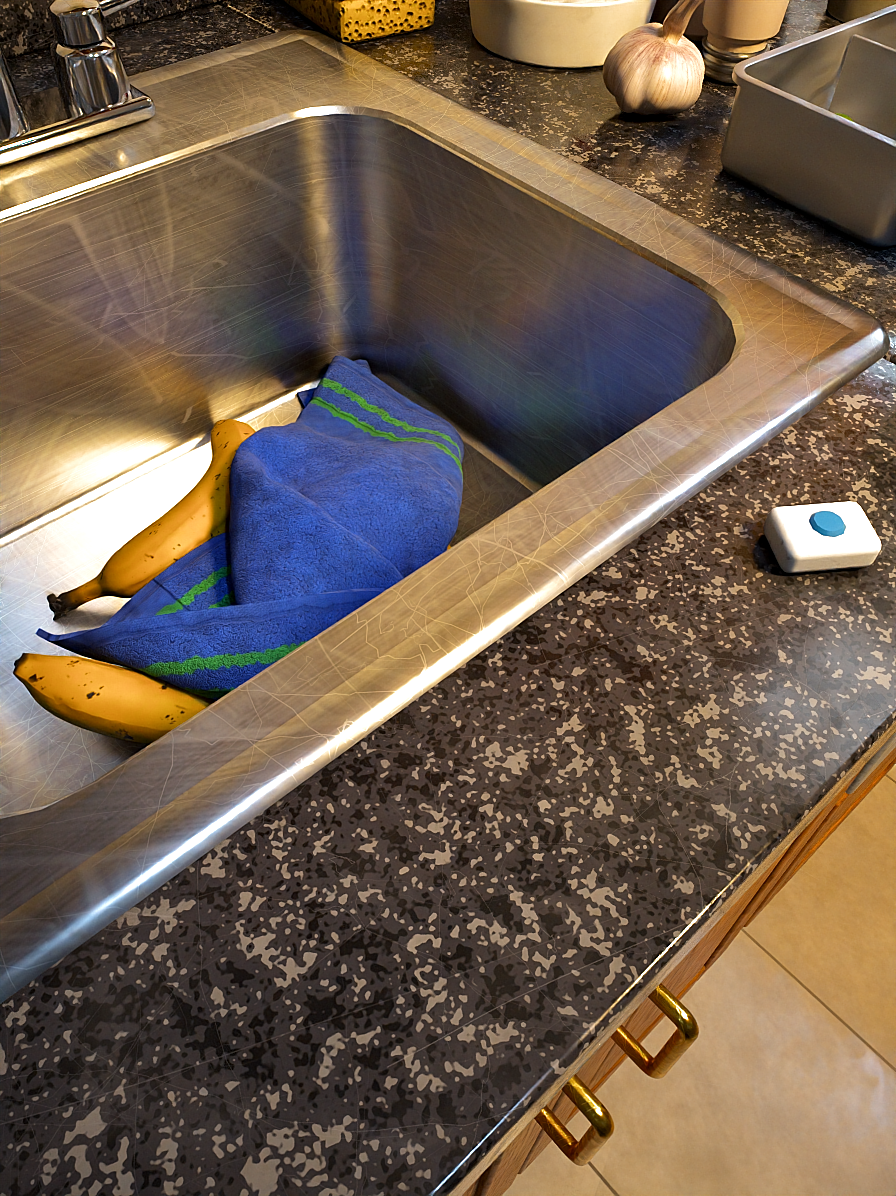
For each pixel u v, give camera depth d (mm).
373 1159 209
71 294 497
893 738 720
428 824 260
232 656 424
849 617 310
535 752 275
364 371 623
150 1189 204
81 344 517
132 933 239
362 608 305
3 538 548
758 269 435
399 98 542
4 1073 218
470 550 322
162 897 245
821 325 411
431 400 632
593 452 537
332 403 609
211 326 568
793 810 266
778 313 416
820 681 294
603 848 257
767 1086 1056
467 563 318
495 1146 215
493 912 245
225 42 592
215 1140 210
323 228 580
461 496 538
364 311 623
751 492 347
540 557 319
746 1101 1046
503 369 562
